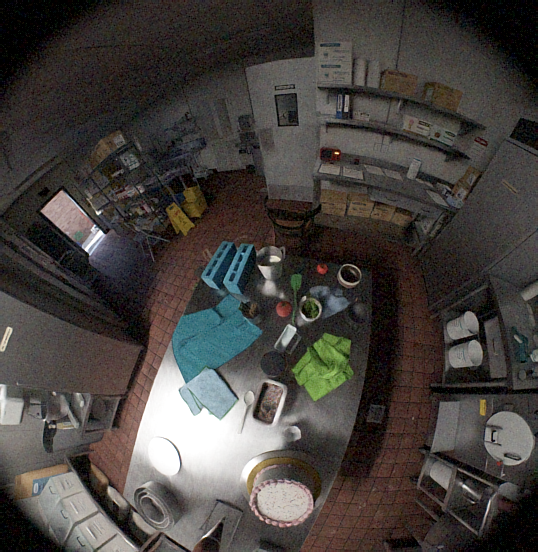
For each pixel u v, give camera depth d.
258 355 0.639
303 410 0.503
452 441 0.427
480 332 0.872
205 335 0.709
